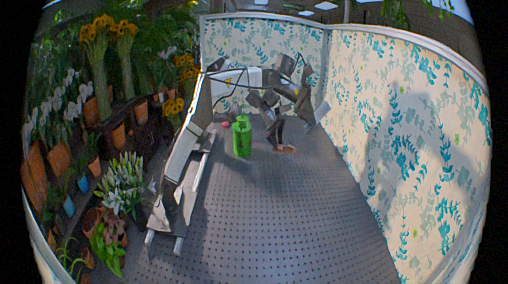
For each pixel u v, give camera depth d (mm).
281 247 510
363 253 449
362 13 3462
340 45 884
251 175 791
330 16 5189
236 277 425
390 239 427
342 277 398
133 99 1628
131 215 1138
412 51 305
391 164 483
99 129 1103
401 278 296
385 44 463
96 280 628
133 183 1100
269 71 499
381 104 549
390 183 482
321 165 865
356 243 486
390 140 494
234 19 1039
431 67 220
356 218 577
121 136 1475
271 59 1178
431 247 186
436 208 203
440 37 957
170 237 496
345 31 795
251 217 606
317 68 1200
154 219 510
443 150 194
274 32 1087
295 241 526
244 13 998
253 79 491
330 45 1030
